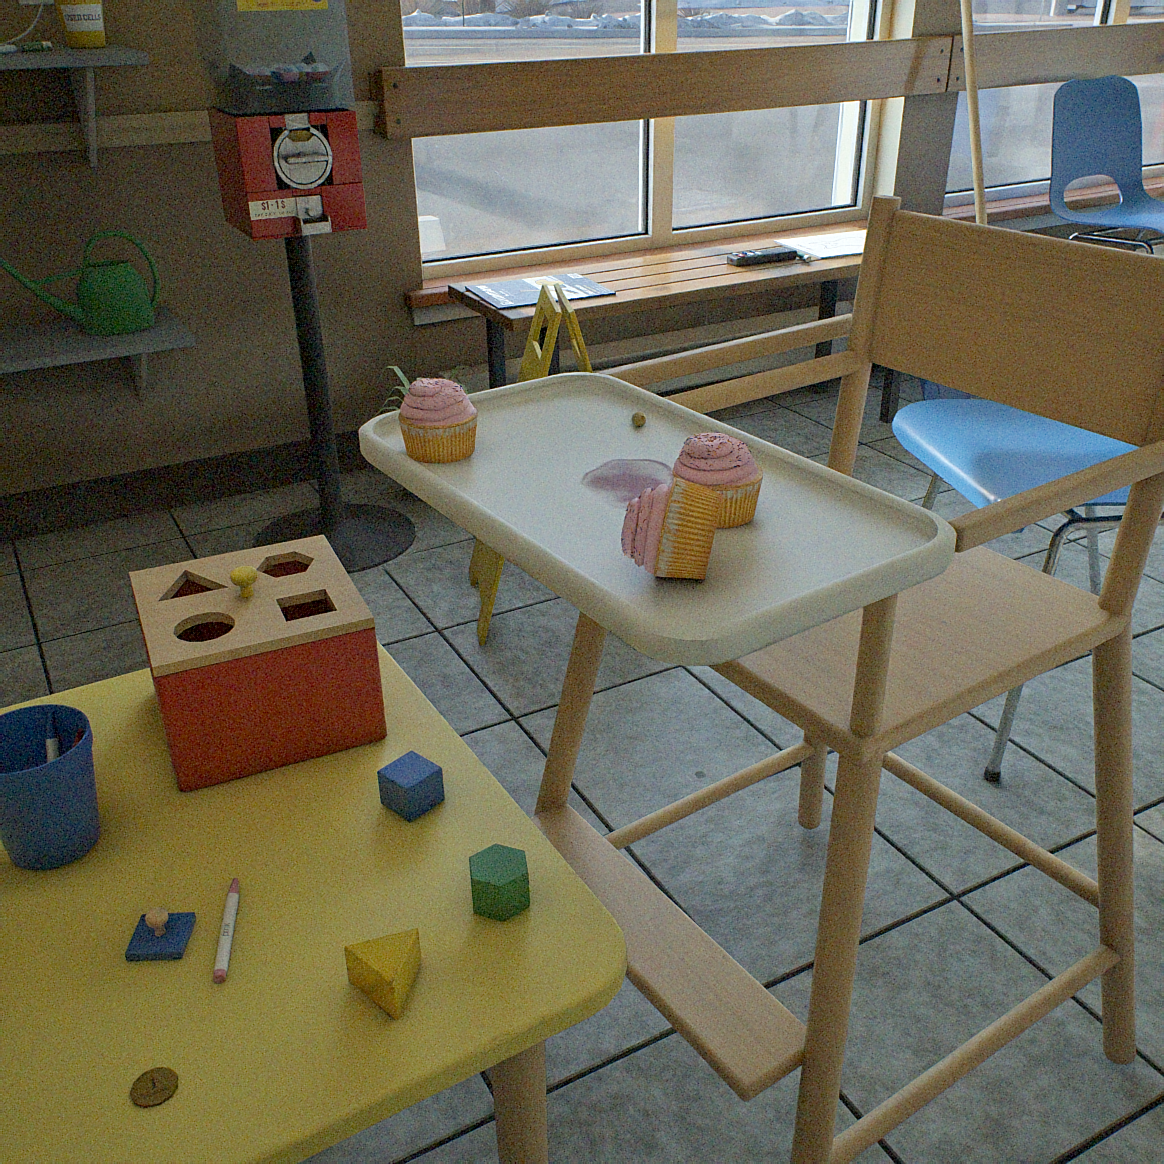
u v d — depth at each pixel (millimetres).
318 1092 664
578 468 873
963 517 762
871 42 2948
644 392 990
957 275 1068
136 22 2198
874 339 1163
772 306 3206
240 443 2630
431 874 821
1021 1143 1181
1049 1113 1211
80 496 2503
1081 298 973
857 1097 1230
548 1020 711
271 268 2503
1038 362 1018
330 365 2657
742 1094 913
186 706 874
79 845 834
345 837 858
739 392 1091
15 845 815
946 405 1853
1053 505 799
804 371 1133
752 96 2844
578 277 2636
